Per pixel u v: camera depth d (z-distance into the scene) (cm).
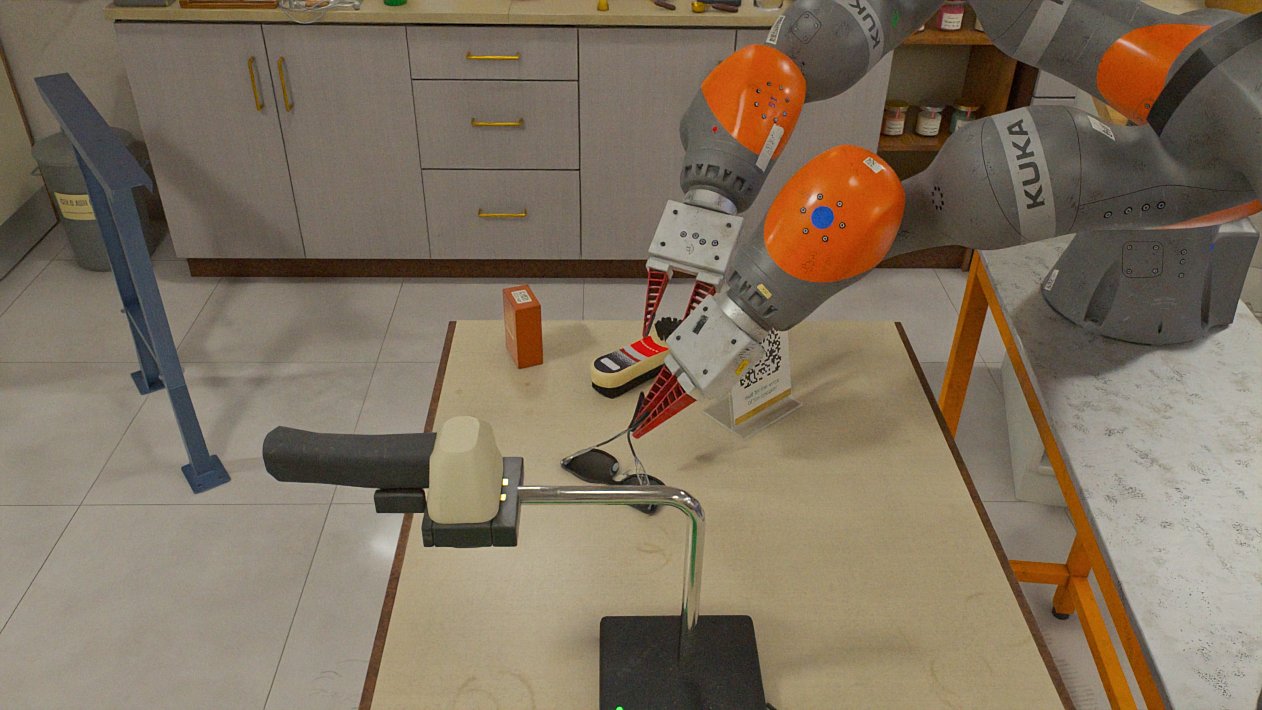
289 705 198.6
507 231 319.5
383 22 279.9
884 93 296.7
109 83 338.7
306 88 292.0
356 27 282.5
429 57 287.7
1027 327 151.0
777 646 98.3
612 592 103.7
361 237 319.5
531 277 337.1
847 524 112.4
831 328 145.6
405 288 330.3
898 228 105.5
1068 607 217.0
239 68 288.4
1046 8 134.5
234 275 334.2
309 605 219.5
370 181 308.8
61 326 308.4
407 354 299.0
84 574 225.9
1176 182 98.5
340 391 283.5
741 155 120.7
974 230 101.8
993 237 101.2
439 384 132.9
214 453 260.7
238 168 305.5
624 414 128.2
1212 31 92.4
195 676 203.9
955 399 189.3
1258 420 133.2
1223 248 146.5
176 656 207.9
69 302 319.9
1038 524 243.9
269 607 218.9
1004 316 156.1
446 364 136.8
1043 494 248.1
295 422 271.7
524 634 99.0
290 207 313.2
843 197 101.7
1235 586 109.0
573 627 99.8
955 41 300.7
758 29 285.7
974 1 138.2
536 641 98.3
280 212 314.0
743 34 286.0
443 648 97.5
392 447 76.8
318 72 289.5
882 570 106.8
